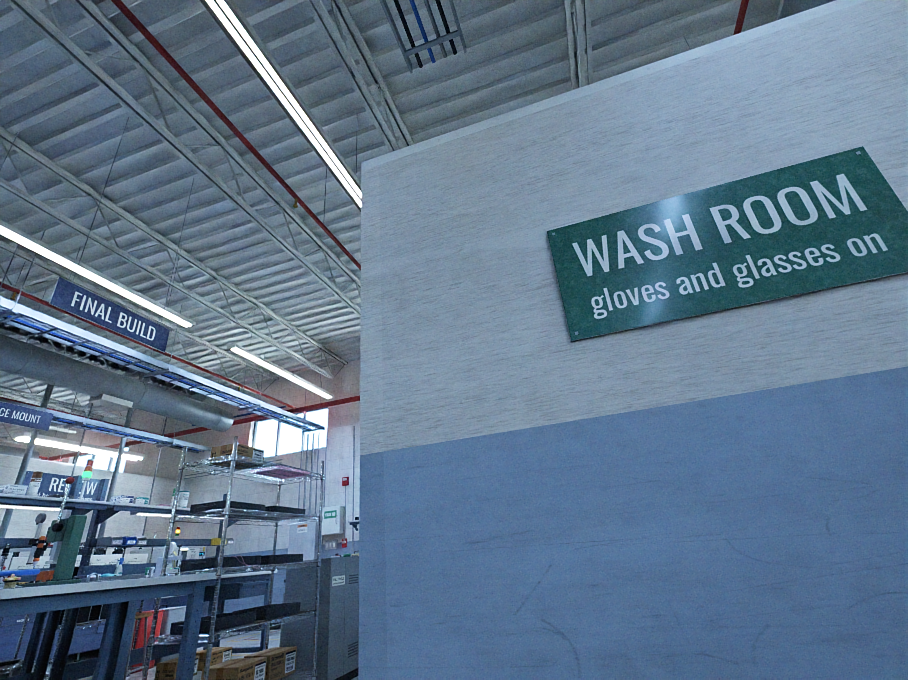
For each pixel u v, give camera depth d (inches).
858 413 49.38
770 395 52.72
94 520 165.72
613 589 50.04
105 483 171.87
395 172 88.10
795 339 54.24
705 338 57.54
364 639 56.09
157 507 176.68
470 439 62.00
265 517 134.55
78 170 173.33
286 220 196.36
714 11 139.00
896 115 61.24
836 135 62.79
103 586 75.02
